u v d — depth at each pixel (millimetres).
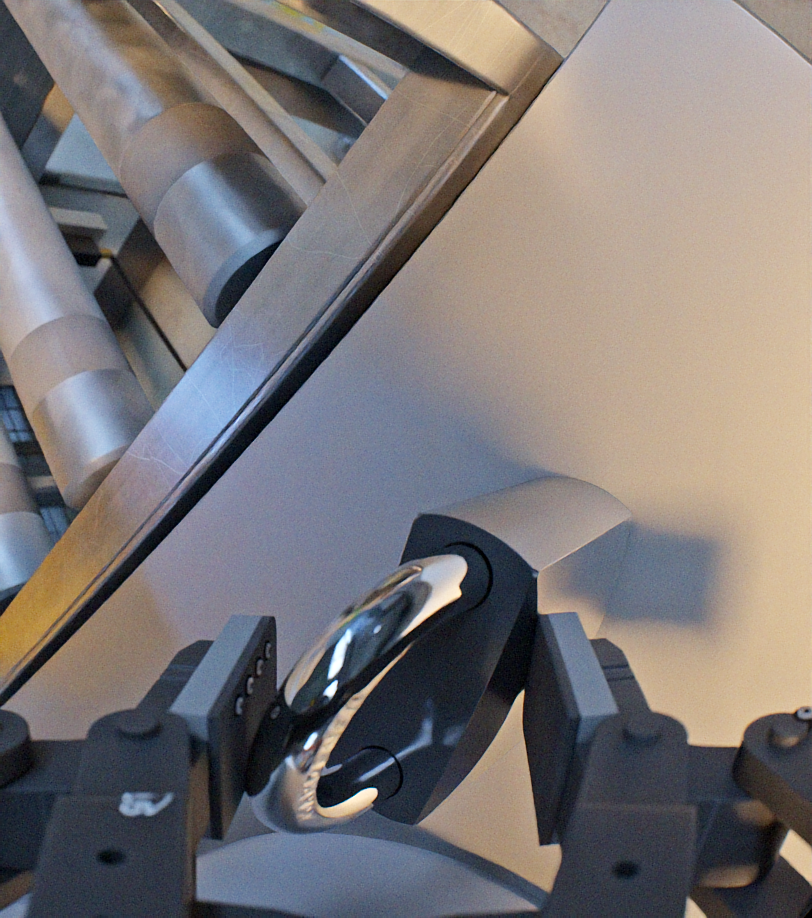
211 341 244
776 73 113
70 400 308
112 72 291
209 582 240
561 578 111
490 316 171
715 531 124
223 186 246
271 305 225
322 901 138
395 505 189
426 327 184
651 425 138
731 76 122
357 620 96
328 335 213
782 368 115
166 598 255
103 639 283
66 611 304
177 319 1254
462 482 174
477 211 174
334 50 662
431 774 112
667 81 134
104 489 285
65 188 1065
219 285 240
